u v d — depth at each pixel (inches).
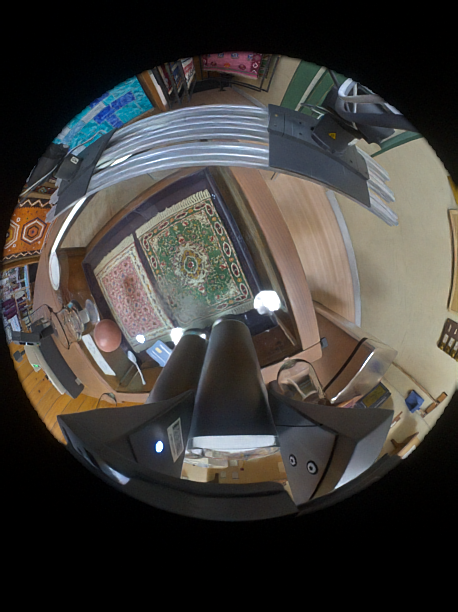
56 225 4.55
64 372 7.09
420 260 13.11
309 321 8.52
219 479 15.65
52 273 5.43
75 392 7.06
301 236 41.55
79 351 8.19
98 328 5.77
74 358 8.48
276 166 5.03
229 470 20.93
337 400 13.73
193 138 5.07
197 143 4.53
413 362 15.37
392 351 13.06
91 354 8.31
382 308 32.70
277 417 2.13
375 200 5.79
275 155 4.82
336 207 37.21
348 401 24.20
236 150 4.85
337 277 45.74
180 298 7.65
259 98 18.65
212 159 5.48
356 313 49.43
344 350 16.94
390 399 19.37
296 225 40.63
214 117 4.43
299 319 8.42
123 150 3.93
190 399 2.54
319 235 41.75
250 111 3.84
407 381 15.61
